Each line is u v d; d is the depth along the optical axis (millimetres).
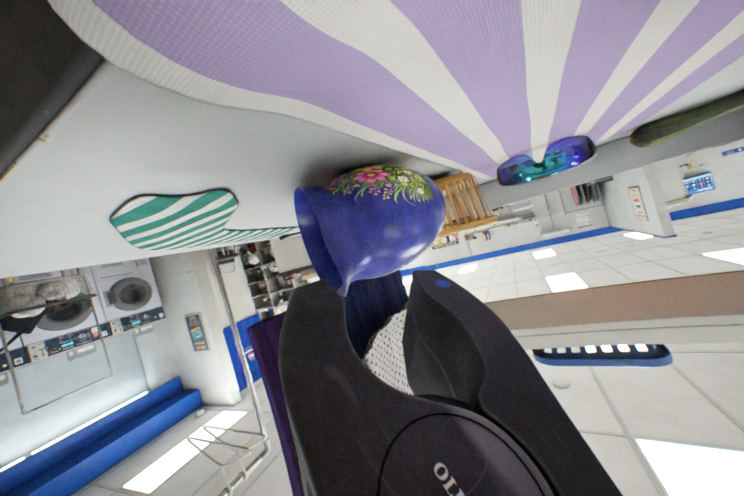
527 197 676
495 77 145
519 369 88
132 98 94
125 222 210
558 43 131
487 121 213
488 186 710
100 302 3974
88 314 3816
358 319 566
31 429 4275
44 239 213
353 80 113
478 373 94
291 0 65
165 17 65
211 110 111
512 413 77
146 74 79
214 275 4236
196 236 329
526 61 138
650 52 176
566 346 737
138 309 4308
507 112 206
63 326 3612
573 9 110
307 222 275
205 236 345
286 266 3334
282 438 428
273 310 6666
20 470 3451
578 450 70
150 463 3499
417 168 323
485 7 94
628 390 2506
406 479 63
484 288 6985
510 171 410
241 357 1151
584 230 7173
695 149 550
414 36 97
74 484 3436
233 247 4531
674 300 719
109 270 4133
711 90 371
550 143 389
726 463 1802
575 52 145
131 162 134
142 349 5363
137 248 328
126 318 4165
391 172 230
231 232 375
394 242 215
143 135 115
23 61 91
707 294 711
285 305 6068
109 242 268
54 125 99
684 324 637
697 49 196
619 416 2270
